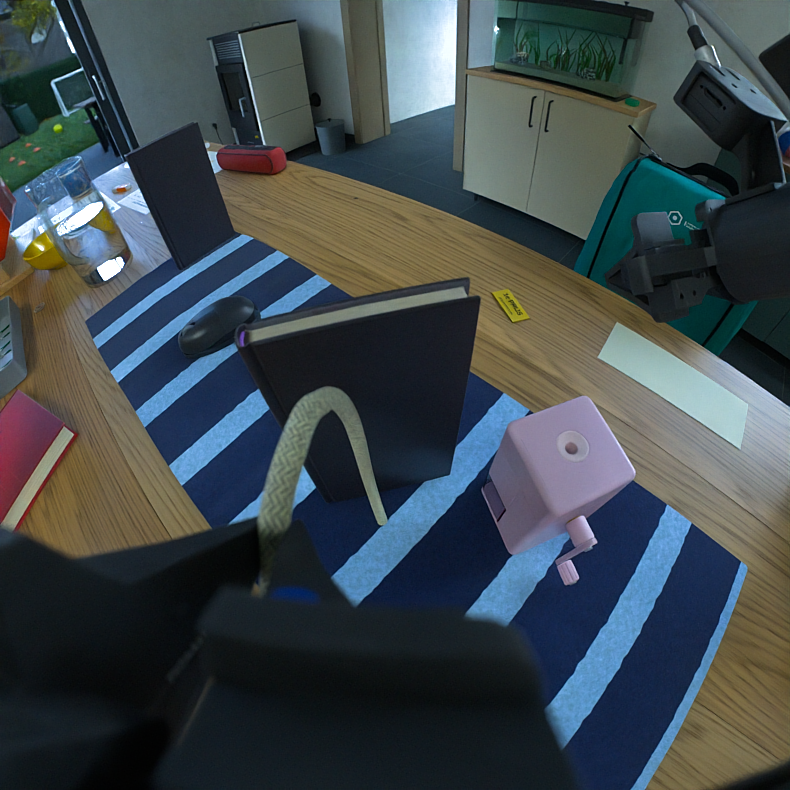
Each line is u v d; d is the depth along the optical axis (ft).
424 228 1.834
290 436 0.343
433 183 7.148
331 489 0.979
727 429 1.103
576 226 5.394
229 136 9.067
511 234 5.974
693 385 1.221
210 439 1.194
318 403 0.387
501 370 1.307
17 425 1.154
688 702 0.652
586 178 4.726
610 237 1.677
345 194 2.102
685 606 0.799
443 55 9.277
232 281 1.667
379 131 8.849
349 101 7.967
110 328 1.563
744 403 1.157
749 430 1.094
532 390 1.254
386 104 8.412
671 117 4.000
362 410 0.716
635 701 0.681
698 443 1.089
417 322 0.564
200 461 1.147
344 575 0.942
